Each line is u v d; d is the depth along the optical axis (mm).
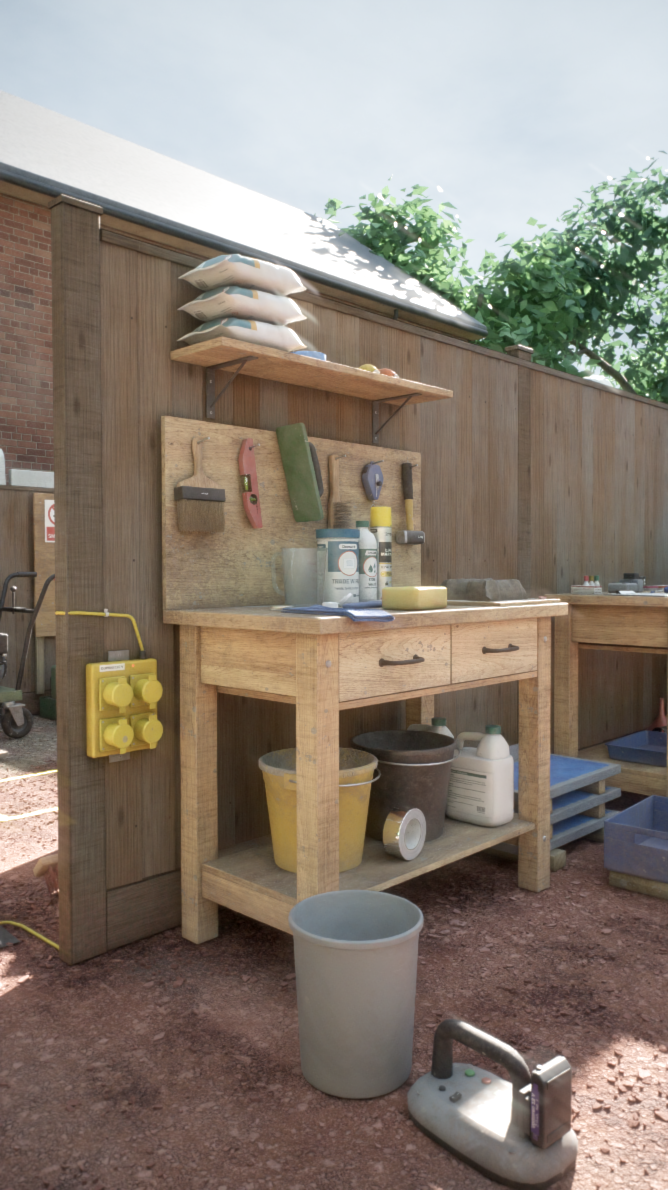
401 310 13847
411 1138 1499
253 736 2561
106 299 2194
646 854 2588
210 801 2288
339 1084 1607
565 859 2855
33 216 9746
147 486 2288
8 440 9582
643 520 4360
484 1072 1596
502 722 3488
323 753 1959
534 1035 1829
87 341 2152
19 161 9583
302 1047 1669
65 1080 1675
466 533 3297
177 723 2371
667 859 2548
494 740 2593
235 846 2408
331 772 1978
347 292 12946
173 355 2317
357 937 1819
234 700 2505
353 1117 1559
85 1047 1789
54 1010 1940
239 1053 1766
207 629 2233
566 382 3803
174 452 2288
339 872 2195
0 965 2161
